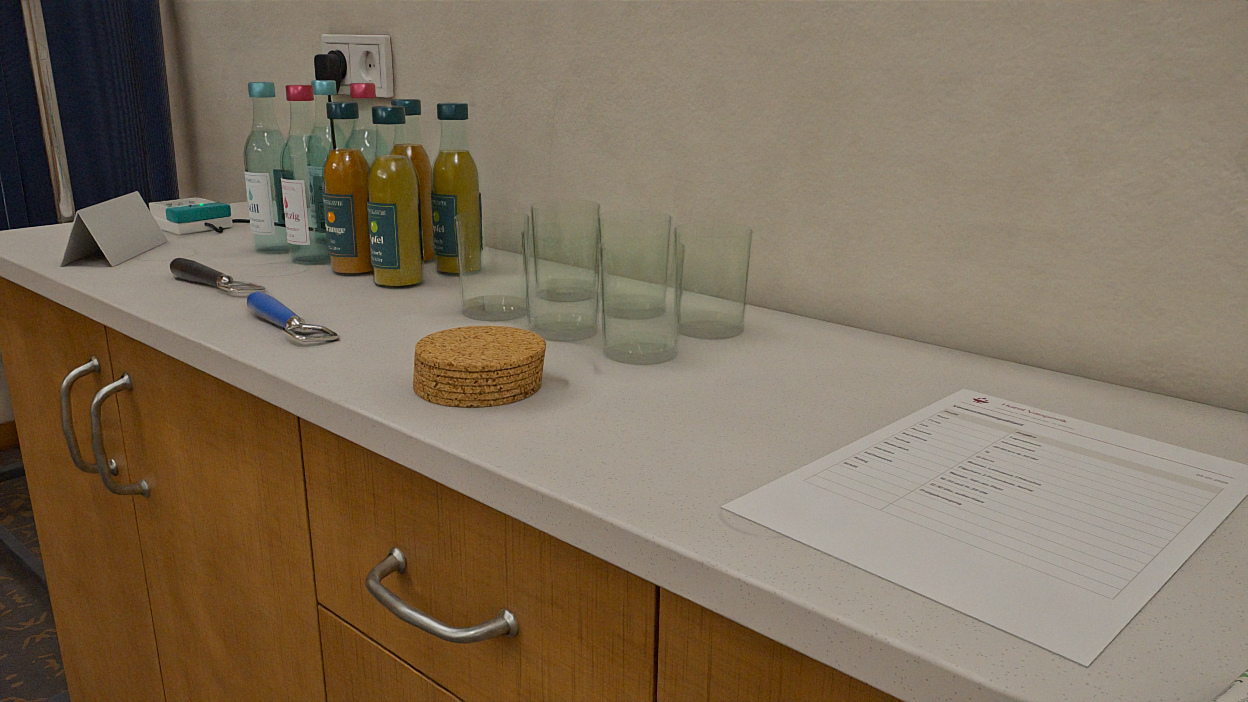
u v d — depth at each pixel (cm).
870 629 45.4
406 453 68.0
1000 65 79.0
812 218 93.9
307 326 88.6
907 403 73.7
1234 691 39.0
